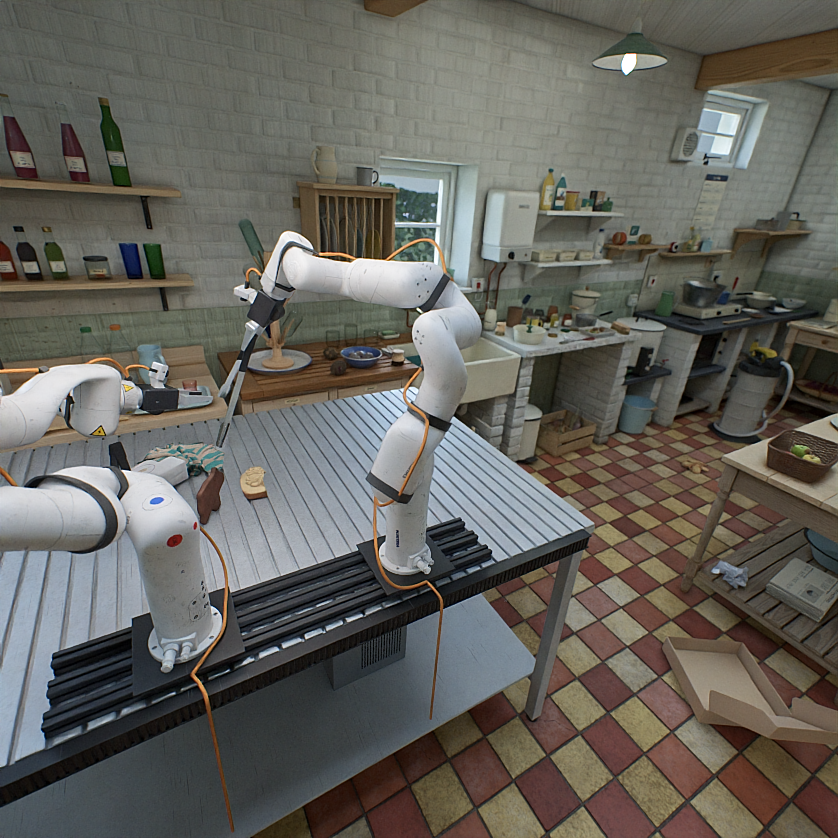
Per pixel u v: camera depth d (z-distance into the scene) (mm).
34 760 765
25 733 796
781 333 4697
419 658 1702
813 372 4638
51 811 1271
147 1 1843
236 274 2375
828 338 4012
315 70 2196
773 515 3021
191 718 866
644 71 3127
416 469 890
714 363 4189
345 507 1361
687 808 1562
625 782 1612
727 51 3201
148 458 1380
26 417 770
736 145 4069
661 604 2305
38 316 2058
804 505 1860
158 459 1392
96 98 1876
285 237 1026
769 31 2819
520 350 2865
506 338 3030
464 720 1752
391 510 1047
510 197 2749
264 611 989
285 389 2133
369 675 1634
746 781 1646
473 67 2553
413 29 2334
